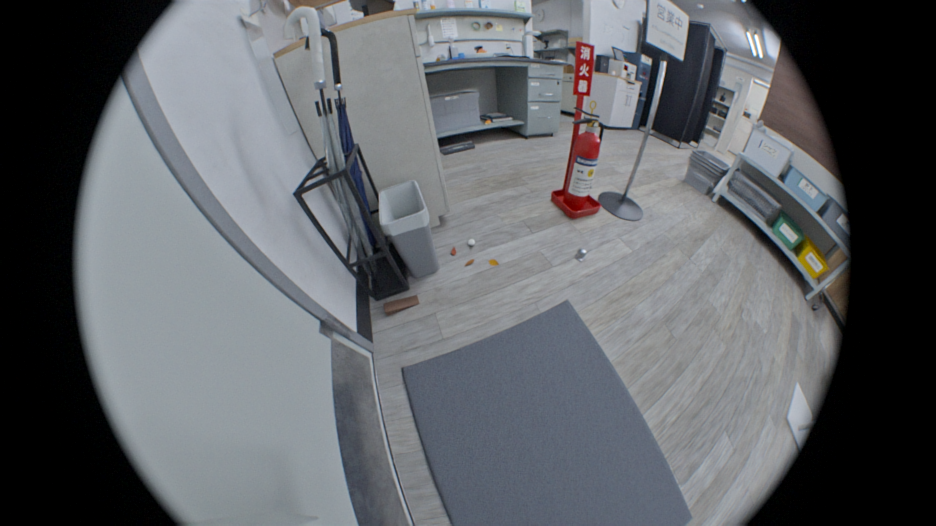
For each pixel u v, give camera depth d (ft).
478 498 1.000
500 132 6.844
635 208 3.067
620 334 1.780
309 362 1.017
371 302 2.493
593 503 0.767
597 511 0.701
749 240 2.053
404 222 1.908
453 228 3.257
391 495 0.918
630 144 5.805
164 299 0.253
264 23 0.628
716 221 2.620
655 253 2.388
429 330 2.165
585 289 2.229
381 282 2.671
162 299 0.245
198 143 0.416
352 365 1.515
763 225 1.701
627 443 1.046
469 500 0.992
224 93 0.510
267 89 0.953
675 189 3.545
